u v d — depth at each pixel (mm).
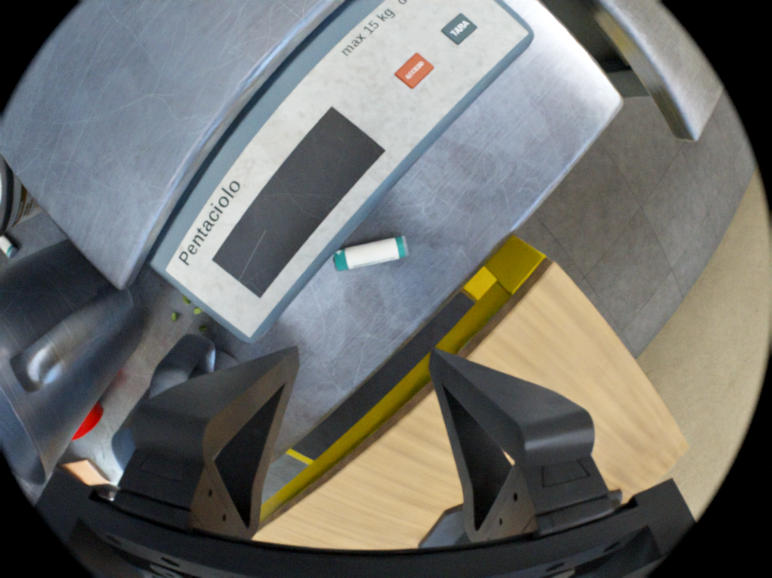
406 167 175
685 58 192
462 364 117
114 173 139
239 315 197
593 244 1200
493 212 251
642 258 1225
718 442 751
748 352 811
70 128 127
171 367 189
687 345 1163
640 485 361
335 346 285
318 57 151
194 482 60
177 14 113
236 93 132
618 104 219
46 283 164
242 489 91
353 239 256
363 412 1115
